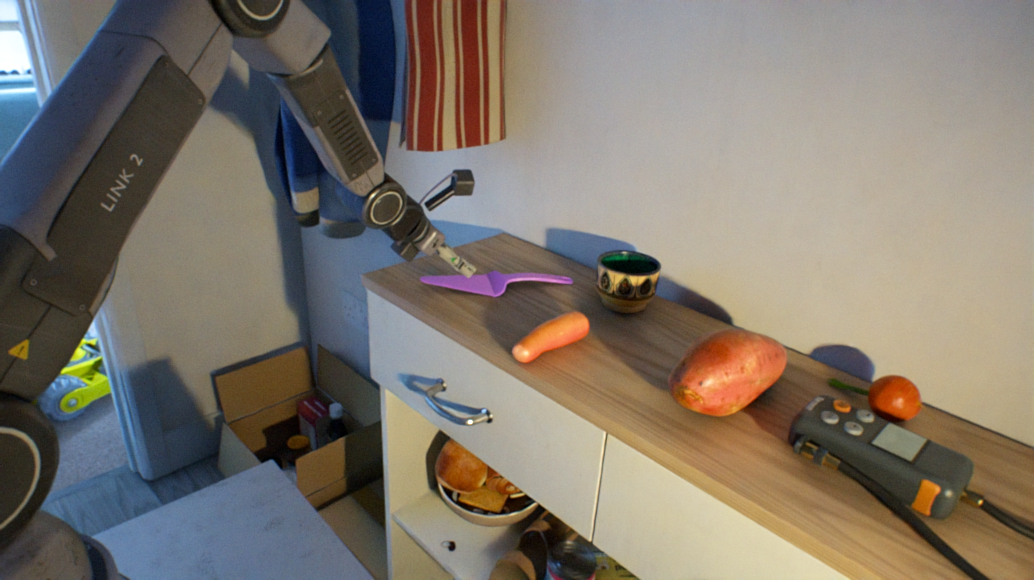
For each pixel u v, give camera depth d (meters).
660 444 0.672
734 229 0.894
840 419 0.654
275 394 1.823
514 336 0.858
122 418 1.715
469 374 0.879
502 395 0.839
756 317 0.906
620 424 0.699
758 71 0.814
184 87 0.436
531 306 0.939
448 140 1.092
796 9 0.764
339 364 1.790
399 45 1.308
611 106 0.985
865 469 0.619
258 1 0.468
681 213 0.947
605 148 1.013
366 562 1.386
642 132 0.958
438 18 1.007
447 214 1.343
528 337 0.797
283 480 0.850
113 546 0.742
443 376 0.927
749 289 0.902
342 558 0.743
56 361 0.388
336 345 1.877
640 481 0.703
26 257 0.359
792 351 0.859
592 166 1.041
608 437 0.720
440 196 0.786
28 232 0.361
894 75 0.711
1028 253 0.668
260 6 0.471
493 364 0.829
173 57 0.425
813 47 0.762
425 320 0.914
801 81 0.781
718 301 0.942
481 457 0.912
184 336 1.711
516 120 1.133
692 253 0.952
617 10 0.934
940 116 0.691
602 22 0.957
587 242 1.091
